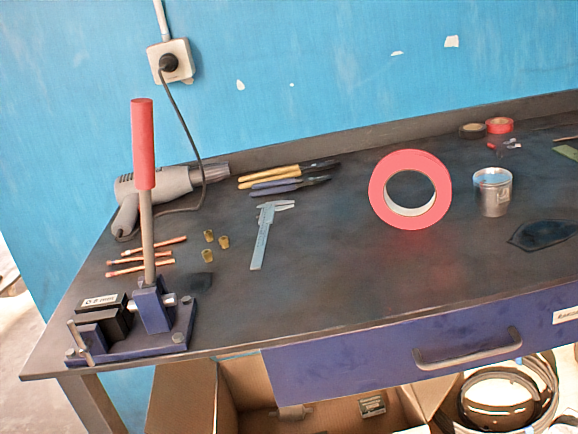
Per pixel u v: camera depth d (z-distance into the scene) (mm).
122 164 1124
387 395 1209
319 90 1079
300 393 680
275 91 1075
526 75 1084
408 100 1098
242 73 1055
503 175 736
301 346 644
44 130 1079
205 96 1071
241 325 624
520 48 1057
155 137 1102
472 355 622
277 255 766
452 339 654
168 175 1014
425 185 887
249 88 1069
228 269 755
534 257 627
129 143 1104
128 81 1047
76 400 660
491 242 680
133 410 1451
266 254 775
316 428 1158
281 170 1063
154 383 949
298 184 977
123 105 1068
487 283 601
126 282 776
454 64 1068
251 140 1118
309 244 778
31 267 1225
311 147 1106
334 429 1145
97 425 682
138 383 1404
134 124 518
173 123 1092
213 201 1009
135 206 975
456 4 1013
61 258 1218
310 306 633
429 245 707
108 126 1085
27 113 1060
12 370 1973
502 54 1062
